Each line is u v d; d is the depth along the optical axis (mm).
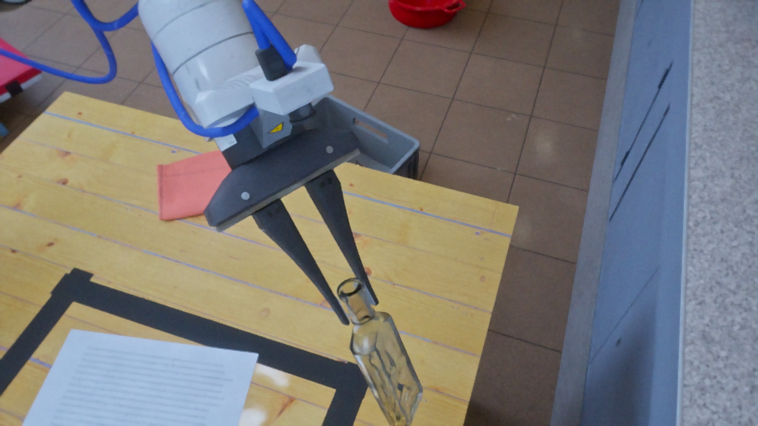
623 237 1167
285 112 308
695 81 880
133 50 2386
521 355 1537
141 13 391
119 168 927
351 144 440
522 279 1681
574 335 1423
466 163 1966
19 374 716
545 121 2087
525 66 2281
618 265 1143
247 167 405
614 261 1191
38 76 2019
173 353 729
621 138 1522
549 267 1705
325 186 433
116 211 873
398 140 1810
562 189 1889
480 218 853
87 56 2366
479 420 1434
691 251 690
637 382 816
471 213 859
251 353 727
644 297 897
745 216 721
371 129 2076
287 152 417
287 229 421
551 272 1694
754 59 910
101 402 691
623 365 911
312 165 424
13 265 815
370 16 2508
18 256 825
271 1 2592
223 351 729
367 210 866
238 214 414
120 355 728
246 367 716
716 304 646
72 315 765
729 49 927
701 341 619
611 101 1928
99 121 996
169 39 385
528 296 1646
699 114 835
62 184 908
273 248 826
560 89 2193
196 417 679
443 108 2138
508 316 1608
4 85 1943
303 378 706
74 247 833
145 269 808
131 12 440
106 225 857
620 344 964
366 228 845
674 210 774
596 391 1042
